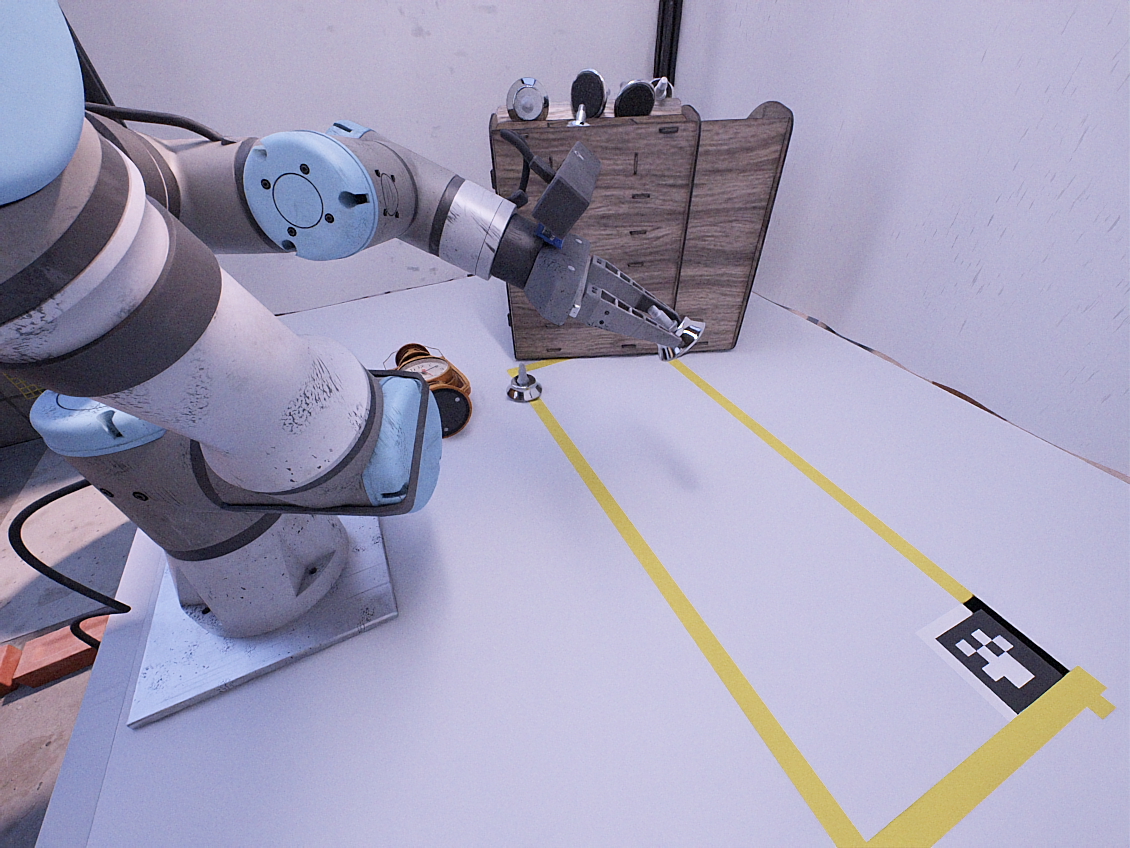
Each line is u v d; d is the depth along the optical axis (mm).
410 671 338
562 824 269
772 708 311
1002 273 498
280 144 217
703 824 266
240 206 246
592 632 355
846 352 654
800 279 731
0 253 97
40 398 254
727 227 545
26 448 1802
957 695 313
